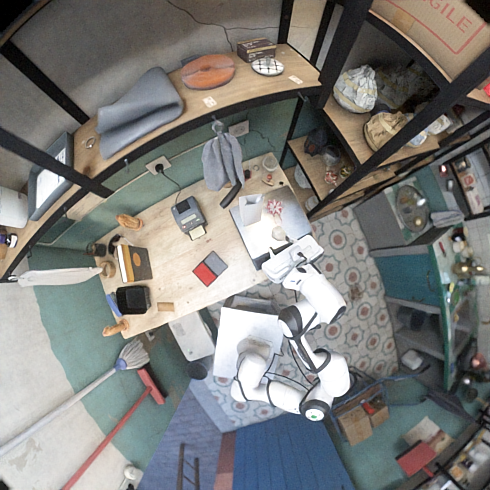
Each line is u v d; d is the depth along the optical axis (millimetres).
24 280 363
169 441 1640
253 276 924
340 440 1210
